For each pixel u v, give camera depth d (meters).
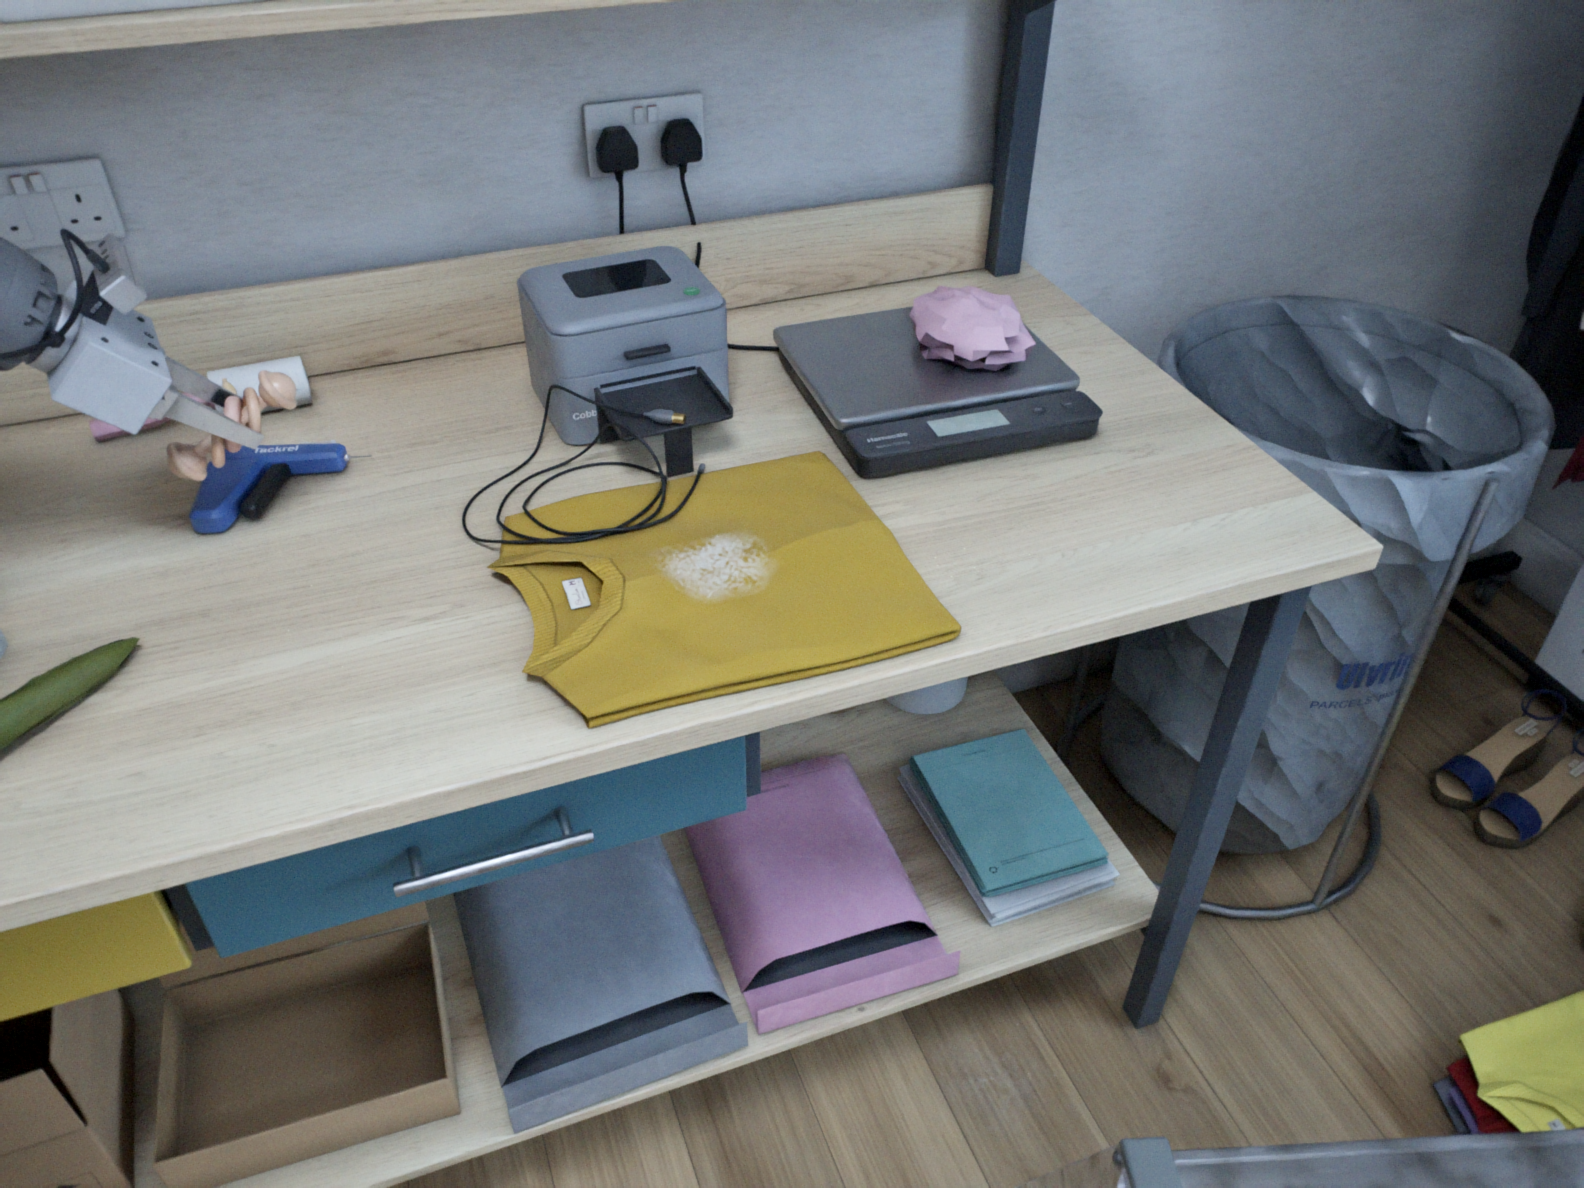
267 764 0.979
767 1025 1.533
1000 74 1.588
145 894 0.970
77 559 1.187
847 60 1.504
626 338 1.294
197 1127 1.444
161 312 1.361
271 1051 1.521
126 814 0.938
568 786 1.068
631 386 1.331
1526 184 2.048
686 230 1.525
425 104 1.362
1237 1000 1.833
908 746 1.937
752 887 1.652
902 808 1.837
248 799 0.950
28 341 0.968
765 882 1.659
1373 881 2.006
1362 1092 1.720
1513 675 2.397
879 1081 1.729
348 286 1.418
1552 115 1.976
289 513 1.249
